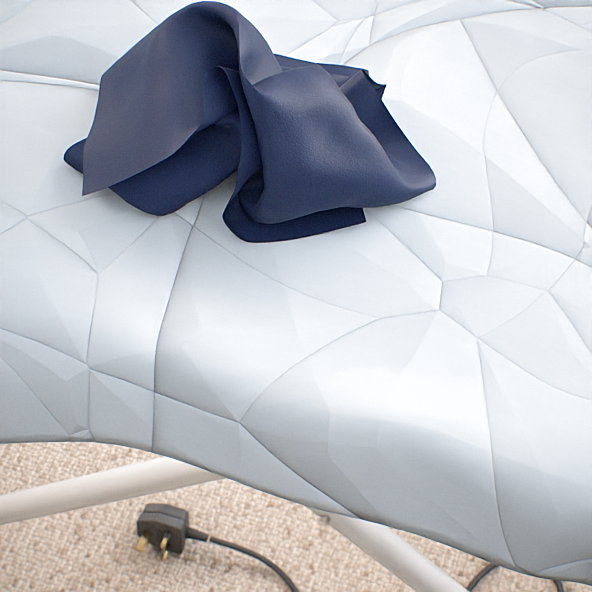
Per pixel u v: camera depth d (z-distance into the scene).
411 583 0.956
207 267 0.559
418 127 0.596
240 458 0.544
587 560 0.525
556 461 0.510
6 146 0.591
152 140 0.551
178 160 0.557
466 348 0.540
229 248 0.564
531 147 0.591
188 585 1.414
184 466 1.064
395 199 0.560
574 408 0.523
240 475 0.551
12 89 0.607
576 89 0.608
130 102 0.571
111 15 0.630
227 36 0.569
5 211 0.570
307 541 1.440
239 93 0.544
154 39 0.571
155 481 1.092
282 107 0.534
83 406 0.547
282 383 0.527
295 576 1.420
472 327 0.545
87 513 1.455
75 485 1.176
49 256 0.554
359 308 0.549
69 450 1.493
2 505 1.262
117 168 0.557
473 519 0.528
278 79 0.541
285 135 0.535
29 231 0.563
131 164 0.553
